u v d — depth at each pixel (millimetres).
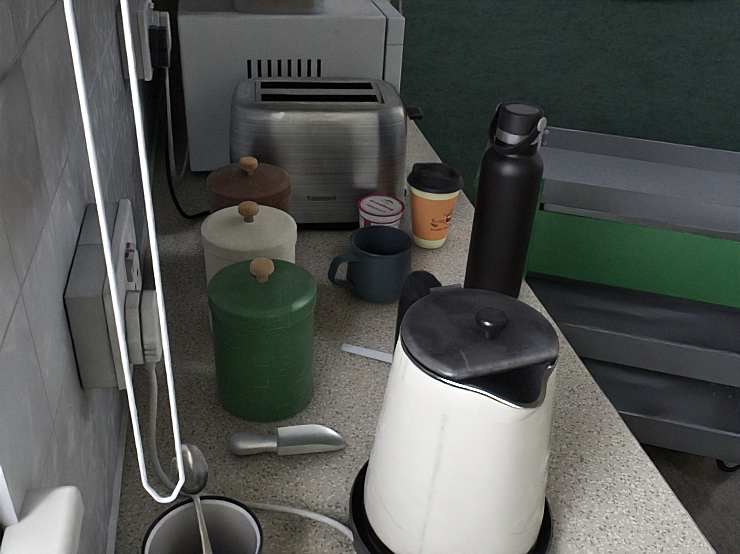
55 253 485
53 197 490
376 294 932
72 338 516
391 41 1184
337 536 643
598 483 711
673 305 2063
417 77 2323
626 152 1897
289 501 673
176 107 1532
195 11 1126
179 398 783
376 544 613
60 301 490
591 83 2455
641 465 734
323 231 1110
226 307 690
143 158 303
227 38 1131
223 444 729
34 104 454
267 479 694
